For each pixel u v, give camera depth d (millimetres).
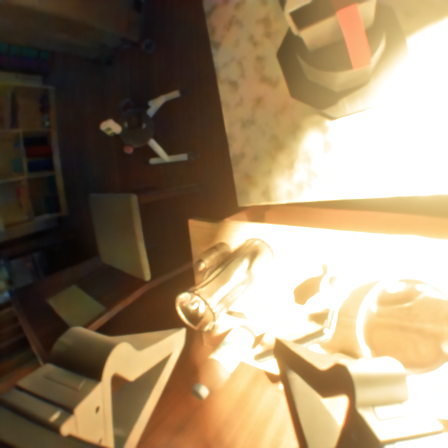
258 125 388
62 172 2238
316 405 74
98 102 1530
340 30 195
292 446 341
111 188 1671
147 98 1231
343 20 170
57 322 748
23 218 2145
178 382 528
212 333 584
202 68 987
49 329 701
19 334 709
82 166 1894
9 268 1710
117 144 1497
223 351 419
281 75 339
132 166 1454
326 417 68
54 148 2134
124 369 57
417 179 271
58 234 2173
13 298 868
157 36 1074
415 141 259
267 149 391
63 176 2242
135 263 905
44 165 2074
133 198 817
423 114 242
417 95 239
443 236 523
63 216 2530
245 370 564
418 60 223
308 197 374
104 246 1038
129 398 71
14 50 1539
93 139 1678
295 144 362
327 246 362
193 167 1173
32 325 709
